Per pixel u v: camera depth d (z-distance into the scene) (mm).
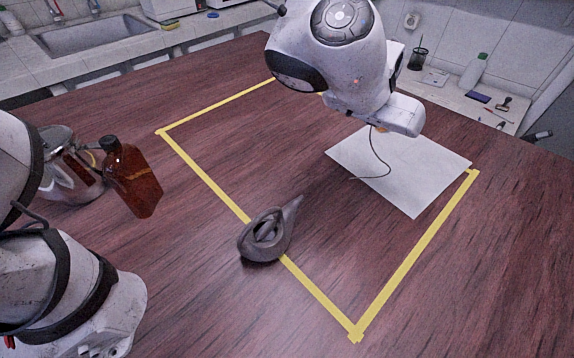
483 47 1251
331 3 284
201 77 1066
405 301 489
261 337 447
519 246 568
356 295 495
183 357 427
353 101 383
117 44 1298
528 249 563
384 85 370
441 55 1392
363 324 462
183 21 1536
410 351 435
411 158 752
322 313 473
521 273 527
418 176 704
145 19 1552
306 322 463
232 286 504
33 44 1287
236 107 921
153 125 846
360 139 807
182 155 751
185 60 1171
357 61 295
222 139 802
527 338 450
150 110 903
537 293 501
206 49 1255
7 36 1353
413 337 449
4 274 245
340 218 612
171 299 487
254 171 711
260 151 766
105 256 542
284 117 883
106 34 1593
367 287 505
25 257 273
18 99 1550
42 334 336
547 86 1168
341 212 623
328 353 432
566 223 609
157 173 703
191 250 553
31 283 279
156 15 1473
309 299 489
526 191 673
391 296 495
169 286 503
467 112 1149
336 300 489
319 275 520
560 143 1247
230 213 618
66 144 539
